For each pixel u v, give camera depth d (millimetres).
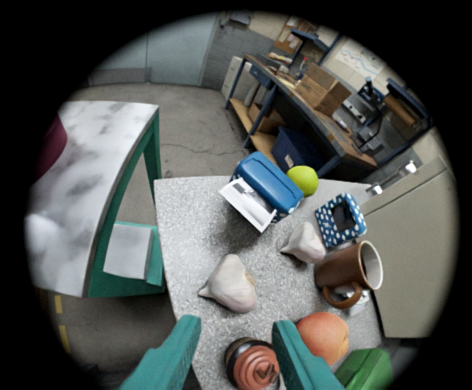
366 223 301
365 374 145
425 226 185
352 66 921
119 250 622
